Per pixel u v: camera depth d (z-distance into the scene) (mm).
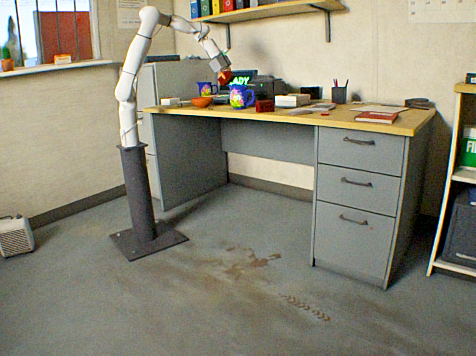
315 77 2006
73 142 2188
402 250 1467
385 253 1277
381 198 1229
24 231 1679
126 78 1546
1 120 1752
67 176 2194
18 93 1806
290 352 1057
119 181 2556
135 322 1230
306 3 1596
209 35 2458
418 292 1274
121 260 1684
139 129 2342
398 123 1149
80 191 2296
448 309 1138
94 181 2377
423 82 1582
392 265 1302
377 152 1190
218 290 1428
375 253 1309
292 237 1849
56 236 1947
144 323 1226
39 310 1262
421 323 1096
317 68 1978
